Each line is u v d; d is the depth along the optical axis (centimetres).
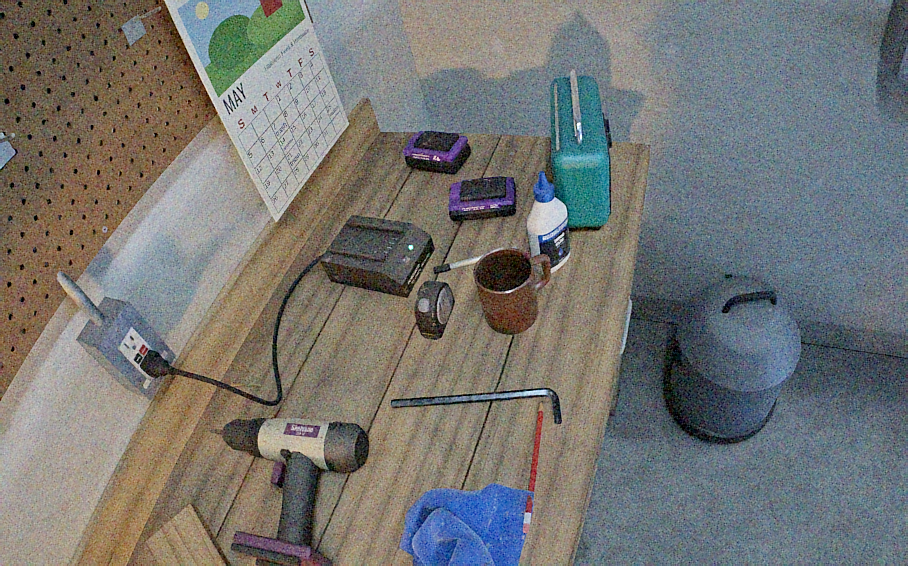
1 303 46.2
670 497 143.5
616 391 151.9
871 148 103.6
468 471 68.0
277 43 79.1
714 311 127.4
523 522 61.6
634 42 110.6
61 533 56.6
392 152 114.0
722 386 125.4
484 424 71.7
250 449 70.1
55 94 48.3
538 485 64.3
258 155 80.4
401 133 118.1
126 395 68.2
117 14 53.3
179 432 76.1
